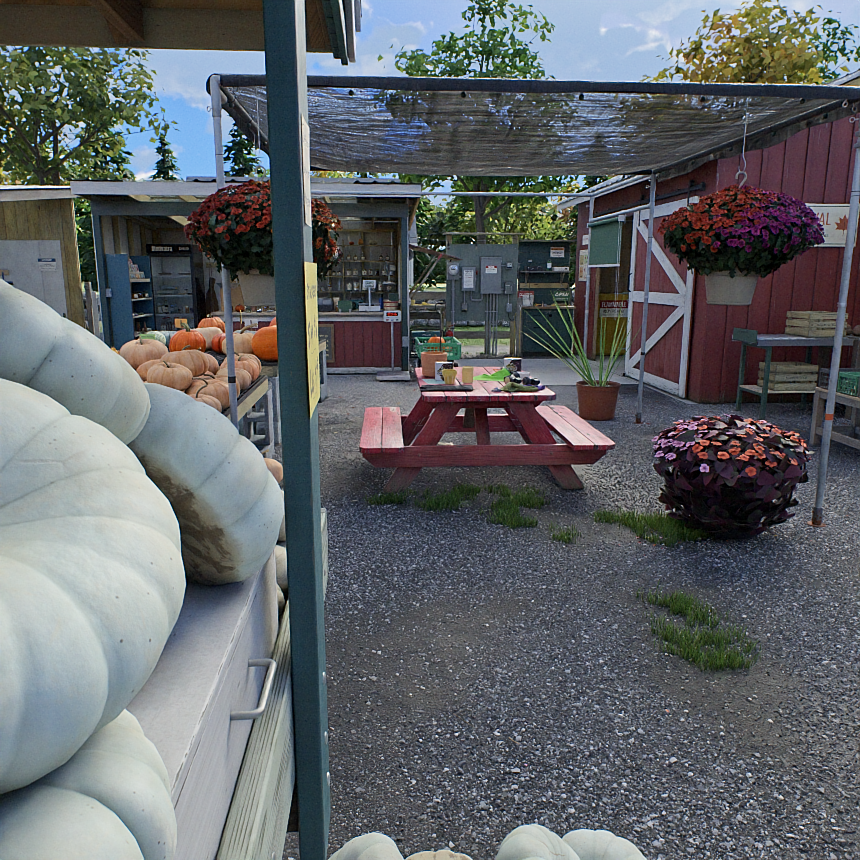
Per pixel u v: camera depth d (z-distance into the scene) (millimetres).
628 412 7911
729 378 8361
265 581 1140
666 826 1977
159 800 481
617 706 2527
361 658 2840
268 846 884
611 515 4530
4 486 516
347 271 12929
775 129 4717
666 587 3478
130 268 10953
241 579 976
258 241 3513
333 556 3857
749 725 2421
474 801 2070
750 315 8205
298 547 1074
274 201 970
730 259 3750
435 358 5423
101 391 663
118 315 10487
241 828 810
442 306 12976
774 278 8136
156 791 484
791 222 3753
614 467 5656
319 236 3669
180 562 548
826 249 8128
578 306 13352
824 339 7327
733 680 2689
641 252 10012
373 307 10801
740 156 7830
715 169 7883
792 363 7842
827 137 7870
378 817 2009
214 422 882
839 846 1909
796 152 7880
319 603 1150
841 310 4073
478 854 1881
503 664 2798
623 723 2430
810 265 8153
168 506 584
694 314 8458
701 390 8353
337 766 2217
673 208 8856
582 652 2887
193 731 694
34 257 12687
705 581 3557
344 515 4524
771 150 7856
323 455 5992
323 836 1182
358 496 4911
